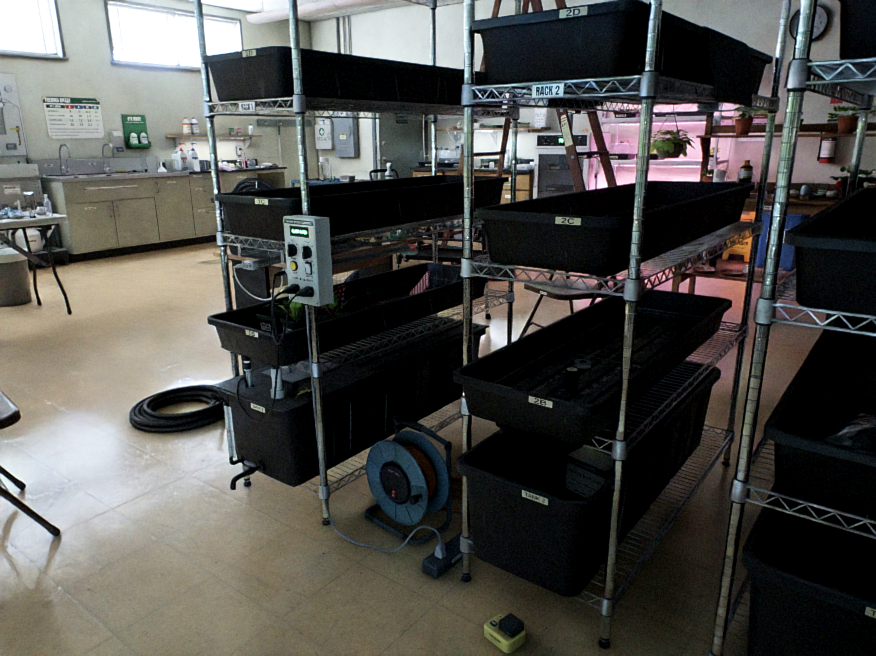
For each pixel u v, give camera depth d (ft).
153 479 8.218
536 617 5.785
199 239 26.935
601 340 7.205
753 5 20.342
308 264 5.963
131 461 8.686
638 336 7.400
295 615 5.842
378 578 6.321
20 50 22.474
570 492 6.876
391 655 5.378
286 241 6.120
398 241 10.706
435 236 10.254
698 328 6.478
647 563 6.500
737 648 5.412
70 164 24.089
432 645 5.479
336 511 7.467
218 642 5.537
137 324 15.188
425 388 8.602
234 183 27.487
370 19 29.521
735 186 7.678
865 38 3.381
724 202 6.762
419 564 6.523
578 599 5.471
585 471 6.675
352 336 7.300
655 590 6.113
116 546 6.866
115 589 6.206
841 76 4.401
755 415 4.156
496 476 5.302
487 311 15.249
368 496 7.773
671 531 7.021
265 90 6.152
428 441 7.006
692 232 6.088
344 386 7.223
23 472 8.427
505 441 6.177
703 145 15.883
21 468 8.531
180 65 27.253
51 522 7.312
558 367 6.376
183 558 6.656
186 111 27.466
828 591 3.944
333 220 6.747
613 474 4.991
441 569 6.317
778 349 12.930
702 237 6.482
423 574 6.372
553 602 5.970
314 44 31.953
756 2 20.275
